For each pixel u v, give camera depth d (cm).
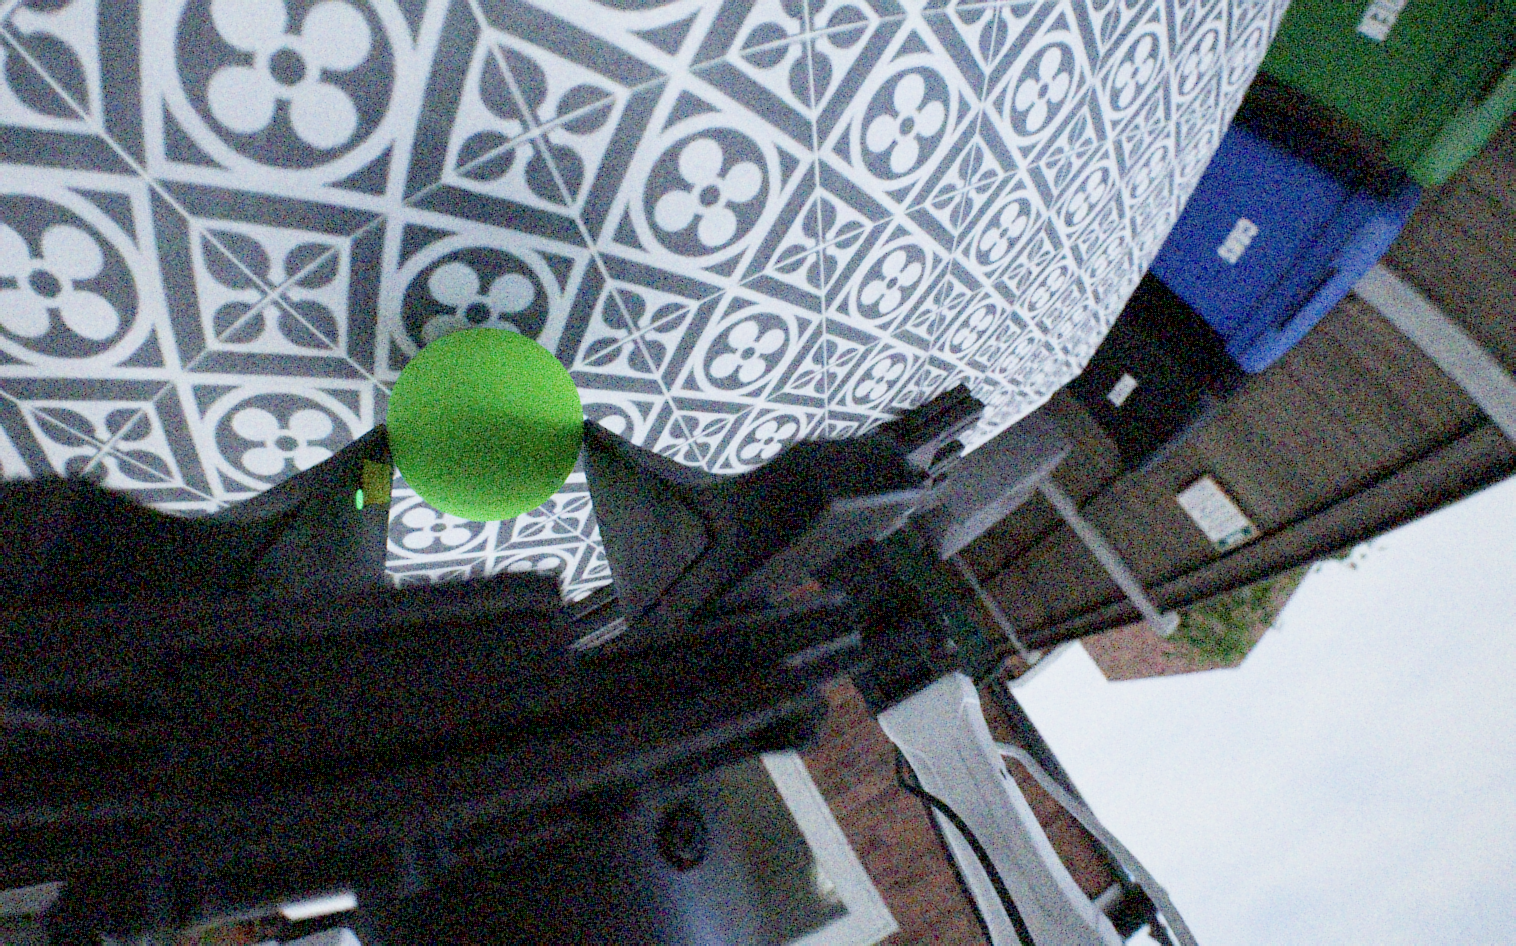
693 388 20.9
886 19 11.1
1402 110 32.7
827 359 24.3
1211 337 100.0
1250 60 19.0
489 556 22.6
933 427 34.4
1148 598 208.7
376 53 6.6
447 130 8.6
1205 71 18.3
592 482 14.0
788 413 26.6
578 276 13.8
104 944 130.8
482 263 11.7
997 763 24.5
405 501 16.7
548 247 12.5
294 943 21.4
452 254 11.0
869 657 31.3
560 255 12.9
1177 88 18.7
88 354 6.4
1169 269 90.1
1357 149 61.8
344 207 8.5
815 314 21.0
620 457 11.2
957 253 22.3
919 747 26.1
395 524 17.3
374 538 9.6
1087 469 221.7
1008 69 14.2
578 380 17.1
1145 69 16.6
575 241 12.8
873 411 32.0
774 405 25.3
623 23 8.7
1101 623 262.1
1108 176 22.9
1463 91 23.5
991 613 418.5
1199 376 94.0
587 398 18.1
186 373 8.5
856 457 5.8
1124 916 124.1
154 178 5.4
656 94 10.5
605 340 16.3
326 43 5.9
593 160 11.1
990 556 371.9
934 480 46.6
